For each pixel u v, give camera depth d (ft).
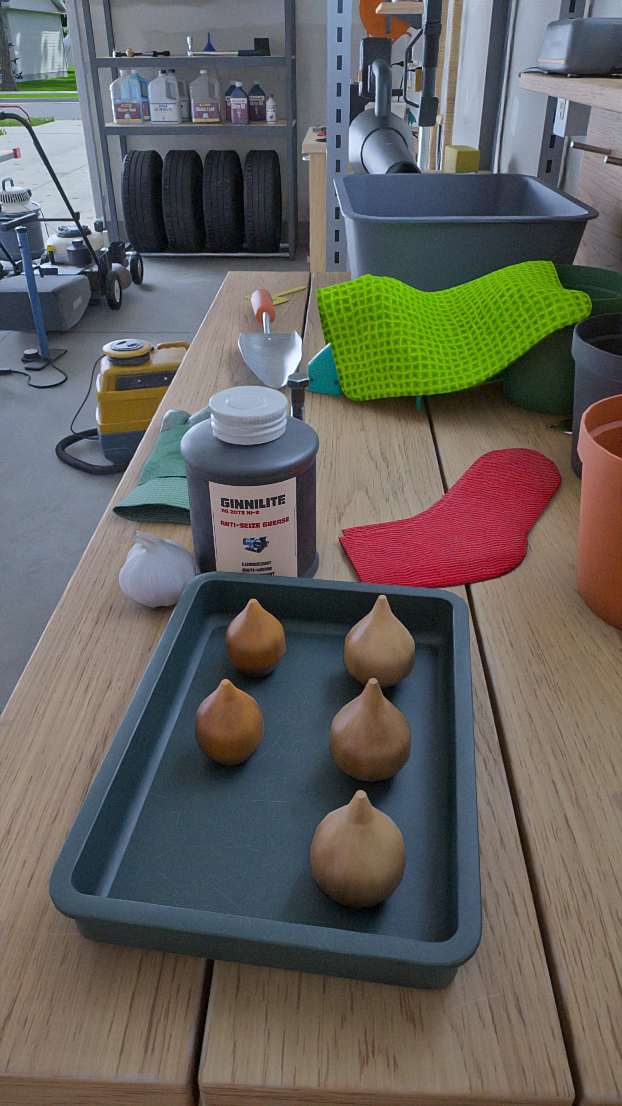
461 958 0.915
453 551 1.818
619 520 1.465
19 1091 0.938
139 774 1.258
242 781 1.267
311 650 1.540
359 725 1.198
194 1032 0.958
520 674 1.493
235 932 0.943
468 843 1.046
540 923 1.104
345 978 1.001
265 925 0.950
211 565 1.679
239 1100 0.926
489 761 1.312
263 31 15.923
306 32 15.903
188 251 16.876
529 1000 0.983
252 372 2.870
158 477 2.063
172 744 1.335
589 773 1.289
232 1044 0.941
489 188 3.791
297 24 15.833
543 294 2.285
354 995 0.990
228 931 0.944
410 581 1.730
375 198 3.805
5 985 1.001
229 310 3.540
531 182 3.638
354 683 1.460
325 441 2.370
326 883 1.036
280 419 1.568
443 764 1.290
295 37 15.846
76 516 7.740
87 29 14.590
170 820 1.204
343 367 2.557
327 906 1.082
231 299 3.692
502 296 2.377
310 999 0.986
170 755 1.314
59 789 1.267
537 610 1.661
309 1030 0.954
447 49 9.410
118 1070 0.917
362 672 1.390
